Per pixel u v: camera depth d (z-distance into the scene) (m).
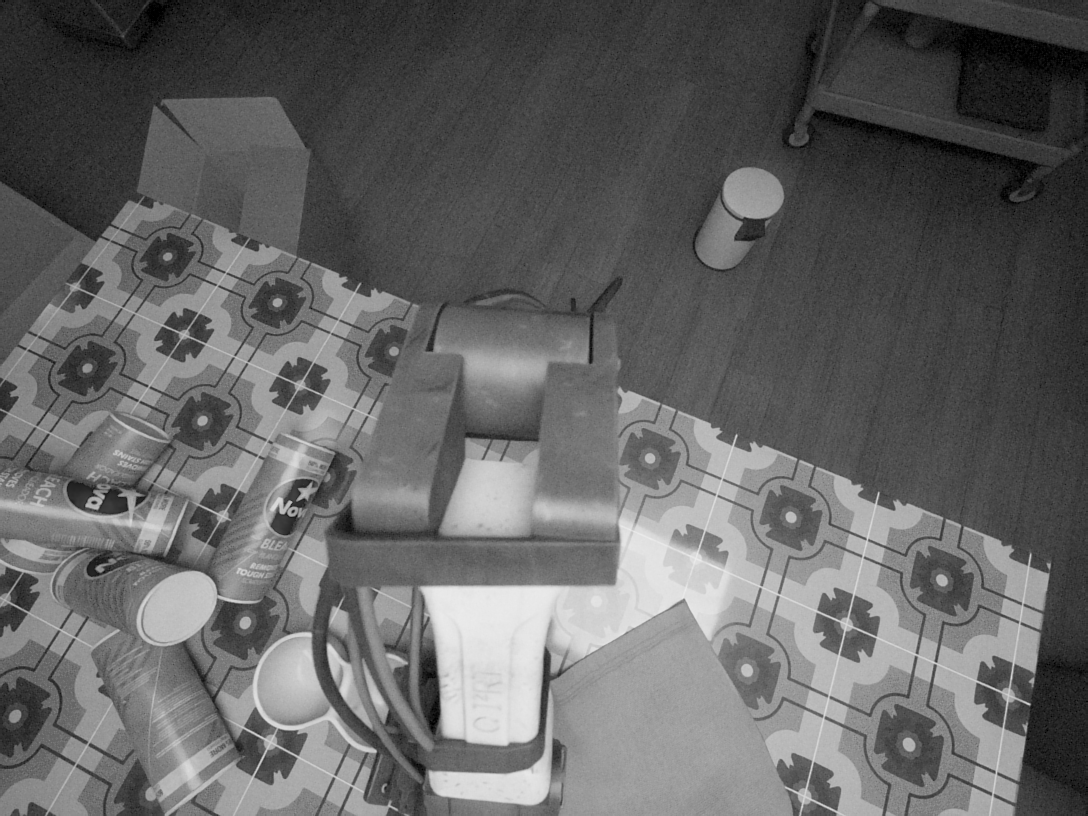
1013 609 0.540
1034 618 0.537
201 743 0.464
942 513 1.355
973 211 1.616
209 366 0.621
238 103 1.237
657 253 1.578
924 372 1.465
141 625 0.420
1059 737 1.037
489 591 0.175
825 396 1.447
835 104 1.478
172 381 0.615
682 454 0.588
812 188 1.643
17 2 1.886
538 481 0.160
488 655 0.193
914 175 1.655
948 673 0.523
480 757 0.223
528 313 0.213
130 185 1.657
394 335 0.631
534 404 0.203
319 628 0.189
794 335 1.500
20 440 0.596
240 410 0.605
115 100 1.755
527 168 1.669
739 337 1.498
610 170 1.666
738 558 0.556
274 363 0.621
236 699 0.519
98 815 0.492
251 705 0.518
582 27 1.839
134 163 1.681
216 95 1.759
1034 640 0.531
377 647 0.175
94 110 1.743
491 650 0.191
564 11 1.861
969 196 1.632
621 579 0.550
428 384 0.184
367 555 0.152
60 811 0.493
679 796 0.490
